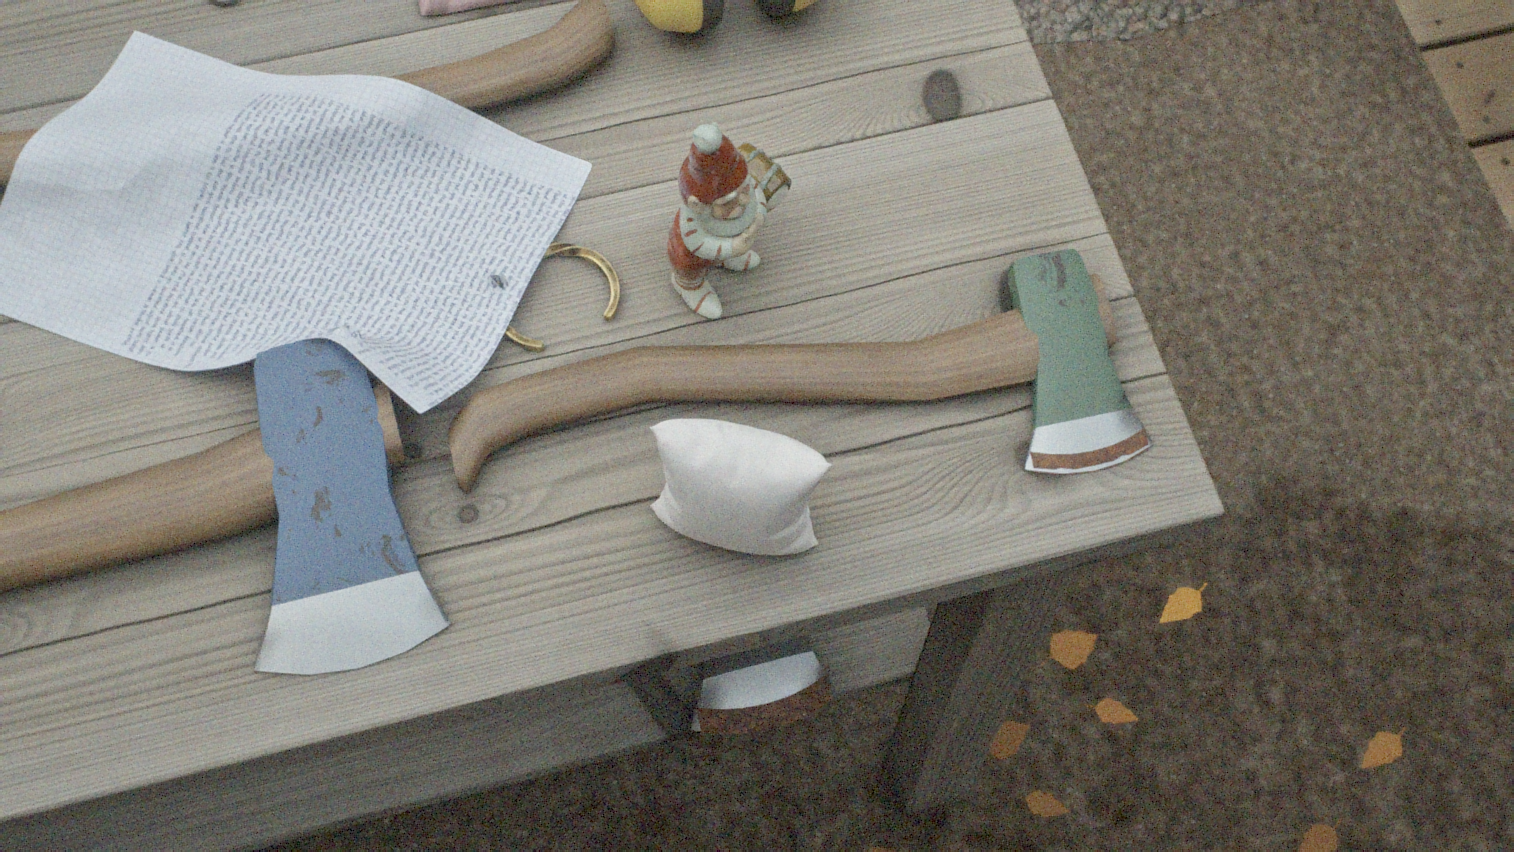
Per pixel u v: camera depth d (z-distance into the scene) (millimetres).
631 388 1100
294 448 1057
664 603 1067
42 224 1147
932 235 1172
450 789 1490
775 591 1073
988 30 1237
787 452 1001
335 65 1209
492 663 1050
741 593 1071
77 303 1133
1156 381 1135
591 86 1209
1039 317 1125
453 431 1085
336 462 1057
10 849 1459
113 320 1129
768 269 1158
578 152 1189
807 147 1196
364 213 1165
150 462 1093
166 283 1140
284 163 1158
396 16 1227
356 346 1076
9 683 1036
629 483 1097
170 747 1025
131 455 1094
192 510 1049
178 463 1061
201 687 1039
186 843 1466
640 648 1056
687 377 1103
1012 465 1110
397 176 1171
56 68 1202
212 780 1038
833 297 1152
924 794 1648
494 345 1120
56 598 1057
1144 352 1143
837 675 1538
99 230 1149
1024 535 1092
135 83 1195
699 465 1000
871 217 1176
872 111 1208
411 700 1040
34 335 1124
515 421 1089
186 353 1119
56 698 1034
